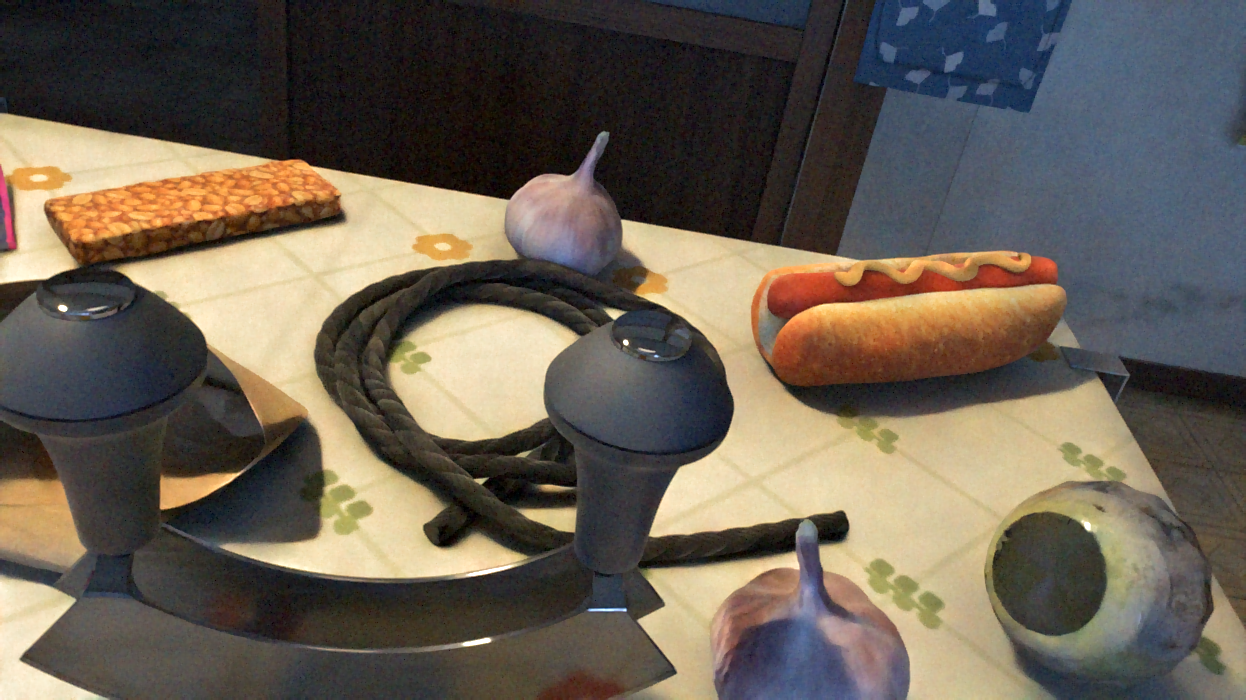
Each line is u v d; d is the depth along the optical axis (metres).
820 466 0.396
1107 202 1.699
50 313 0.195
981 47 1.516
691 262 0.519
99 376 0.195
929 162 1.682
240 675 0.248
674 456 0.213
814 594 0.270
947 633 0.334
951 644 0.330
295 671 0.249
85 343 0.195
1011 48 1.514
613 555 0.243
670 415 0.212
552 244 0.461
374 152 1.762
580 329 0.441
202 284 0.434
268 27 1.648
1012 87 1.544
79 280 0.201
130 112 2.189
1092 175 1.676
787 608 0.273
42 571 0.298
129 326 0.200
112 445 0.207
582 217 0.464
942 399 0.449
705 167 1.740
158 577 0.258
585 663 0.258
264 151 1.761
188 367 0.208
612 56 1.650
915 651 0.325
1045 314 0.455
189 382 0.208
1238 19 1.535
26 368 0.193
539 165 1.756
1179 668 0.337
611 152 1.736
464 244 0.498
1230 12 1.531
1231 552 1.528
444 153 1.755
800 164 1.706
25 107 2.131
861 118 1.649
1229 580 1.474
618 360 0.214
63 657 0.239
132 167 0.510
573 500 0.358
